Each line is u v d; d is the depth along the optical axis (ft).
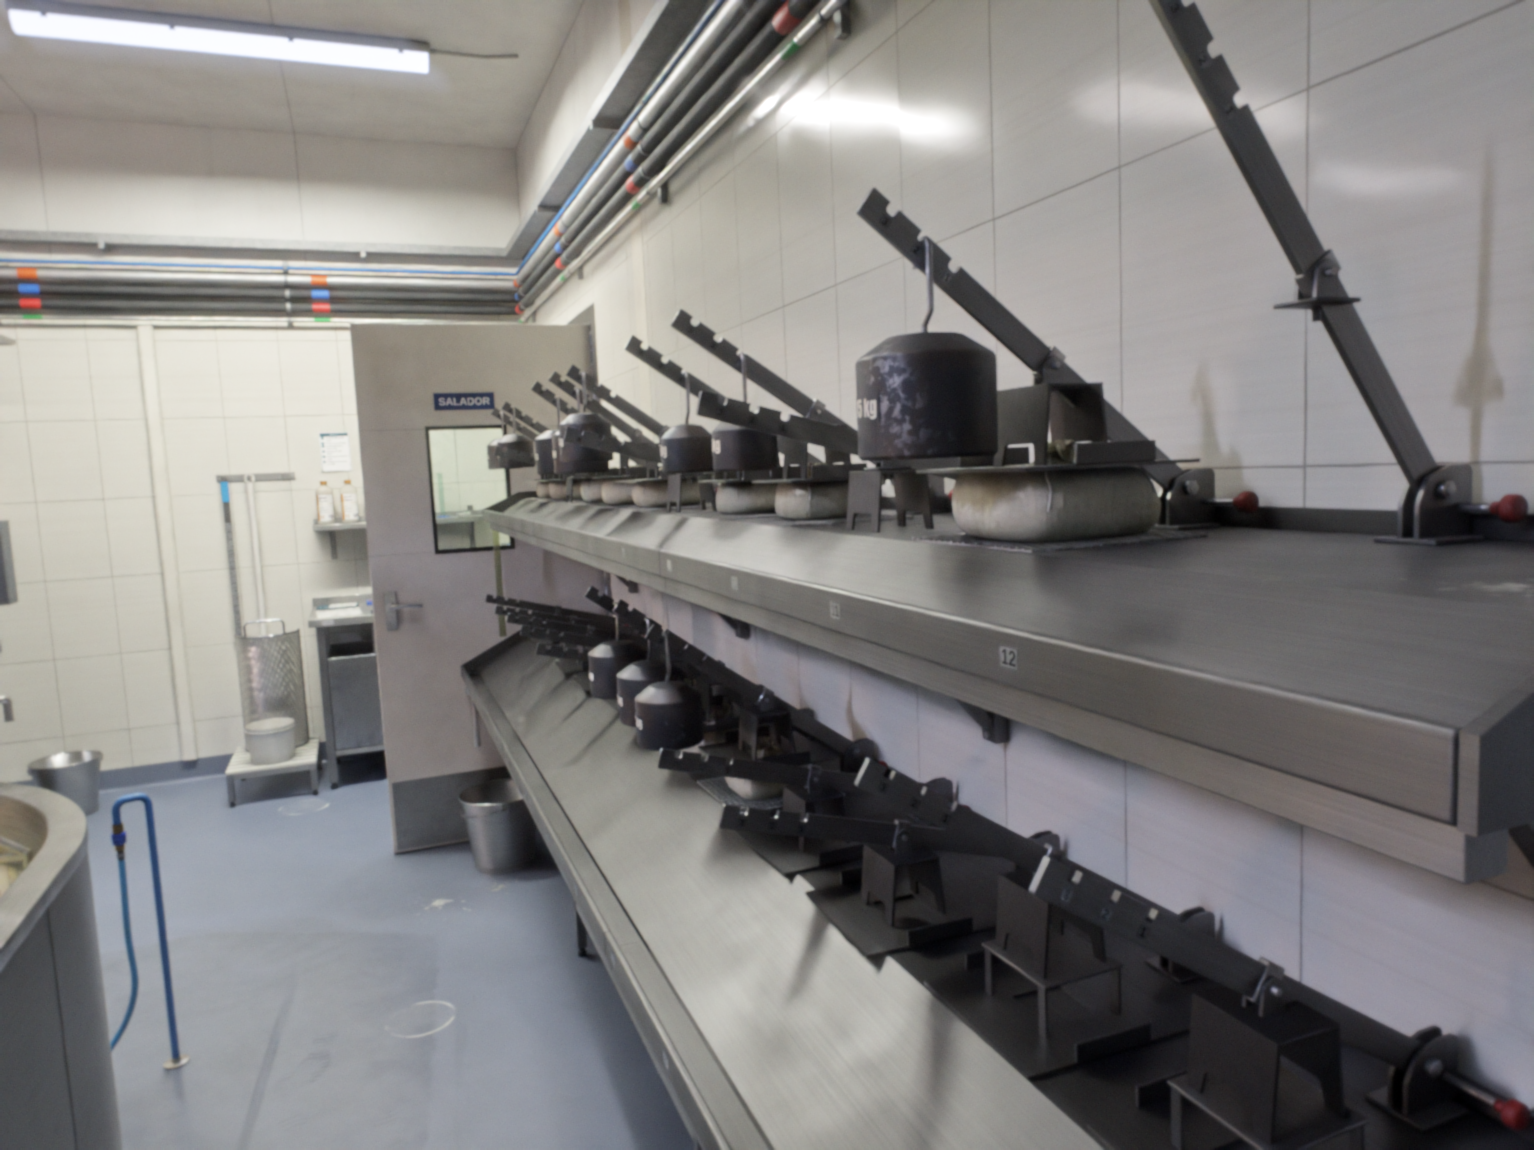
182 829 15.252
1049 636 2.395
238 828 15.186
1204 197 3.997
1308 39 3.521
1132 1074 3.487
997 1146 3.319
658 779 7.298
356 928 11.604
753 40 7.474
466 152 18.691
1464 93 3.052
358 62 13.879
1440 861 1.556
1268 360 3.779
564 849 6.775
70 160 16.444
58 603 16.846
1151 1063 3.544
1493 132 2.984
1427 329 3.213
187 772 17.746
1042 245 4.944
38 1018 5.441
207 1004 10.043
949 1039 3.814
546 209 15.365
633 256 11.888
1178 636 2.371
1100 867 4.907
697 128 9.051
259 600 17.820
